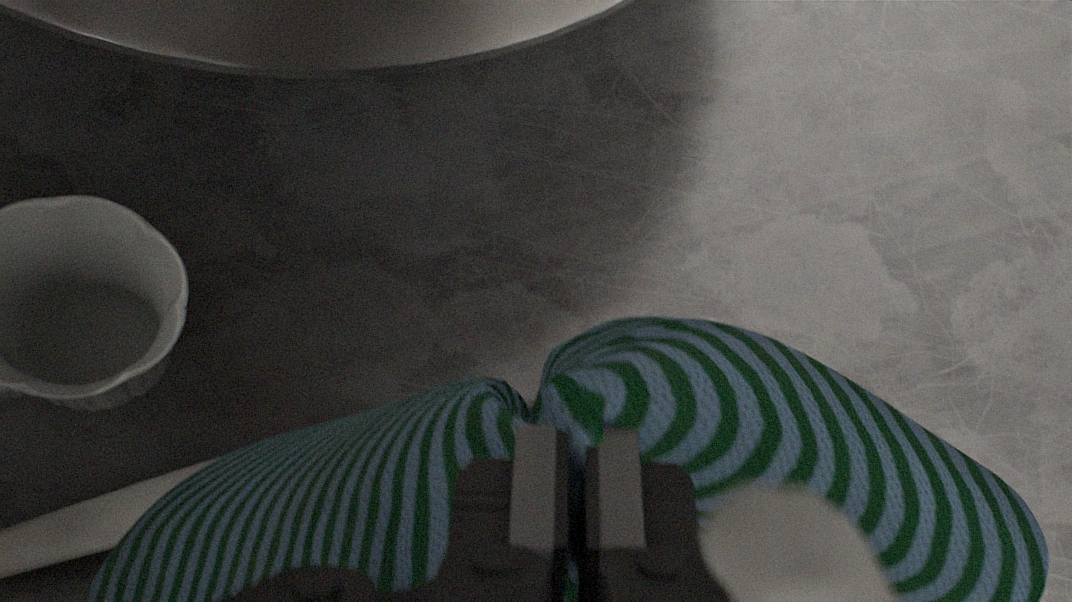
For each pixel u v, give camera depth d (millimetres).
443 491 308
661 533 246
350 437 410
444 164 637
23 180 609
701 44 665
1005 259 668
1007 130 680
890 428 356
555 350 420
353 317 619
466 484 254
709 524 94
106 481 592
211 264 614
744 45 668
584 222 642
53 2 507
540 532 236
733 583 78
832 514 81
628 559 230
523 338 628
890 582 359
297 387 610
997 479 399
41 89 617
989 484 386
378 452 365
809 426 322
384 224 628
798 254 653
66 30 508
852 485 335
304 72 519
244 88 630
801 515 80
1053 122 684
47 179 611
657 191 649
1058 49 691
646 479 260
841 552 76
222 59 513
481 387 321
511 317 629
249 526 428
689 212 650
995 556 375
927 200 667
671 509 253
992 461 649
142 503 584
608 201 645
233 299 613
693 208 650
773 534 78
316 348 614
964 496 369
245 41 515
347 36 520
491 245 633
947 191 670
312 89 635
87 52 623
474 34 528
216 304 611
